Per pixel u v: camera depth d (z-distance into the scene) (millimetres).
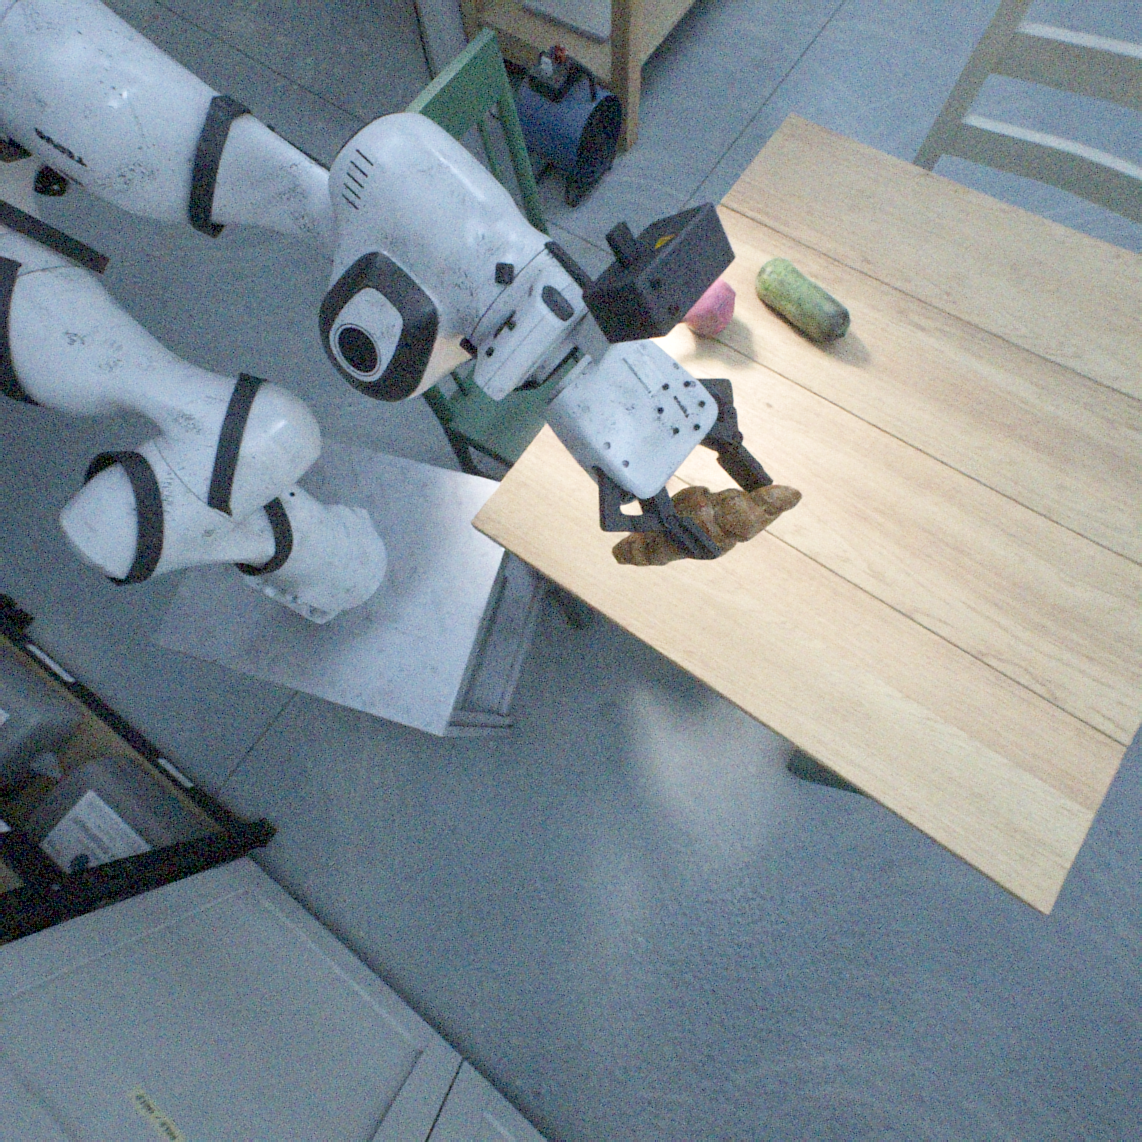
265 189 480
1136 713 672
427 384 455
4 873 873
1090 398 775
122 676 1519
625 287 293
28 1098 683
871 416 787
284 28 2111
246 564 767
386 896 1343
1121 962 1234
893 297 833
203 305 1818
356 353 427
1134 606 703
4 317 507
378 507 962
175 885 1089
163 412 555
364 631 908
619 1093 1220
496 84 876
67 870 1153
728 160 1844
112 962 889
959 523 741
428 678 883
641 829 1348
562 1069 1237
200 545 611
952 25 1923
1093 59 838
